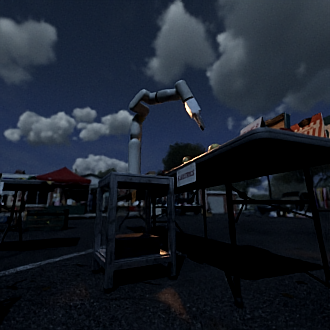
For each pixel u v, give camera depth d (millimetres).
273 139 761
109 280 1030
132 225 5716
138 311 822
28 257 1823
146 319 762
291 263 1523
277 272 1309
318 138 852
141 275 1278
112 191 1136
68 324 737
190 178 1226
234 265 891
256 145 892
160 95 1272
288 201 1096
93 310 836
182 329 696
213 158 1033
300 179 34194
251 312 806
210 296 956
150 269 1407
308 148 942
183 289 1044
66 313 816
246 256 1761
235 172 1476
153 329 698
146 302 902
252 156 1016
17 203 4513
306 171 1213
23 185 2037
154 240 1262
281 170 1404
